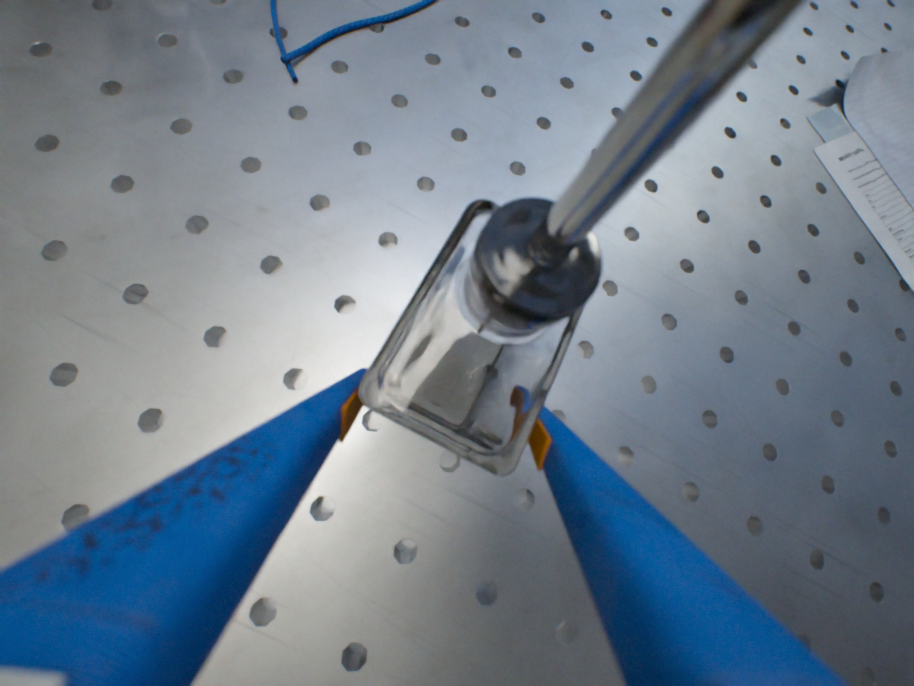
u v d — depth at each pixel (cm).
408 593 15.0
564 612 15.9
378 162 19.8
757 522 19.0
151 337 15.6
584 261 6.1
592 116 23.6
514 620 15.5
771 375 21.2
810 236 24.7
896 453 21.5
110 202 16.7
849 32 32.2
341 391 7.9
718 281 22.2
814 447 20.5
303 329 16.9
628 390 19.2
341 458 15.8
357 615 14.5
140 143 17.6
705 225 23.1
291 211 18.2
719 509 18.5
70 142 17.0
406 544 16.5
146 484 14.3
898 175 27.9
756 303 22.3
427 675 14.4
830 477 20.2
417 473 16.3
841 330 23.1
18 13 18.1
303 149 19.2
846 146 27.7
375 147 20.0
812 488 19.8
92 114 17.6
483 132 21.7
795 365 21.7
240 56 19.9
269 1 21.2
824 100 28.9
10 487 13.5
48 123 17.1
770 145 26.2
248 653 13.6
